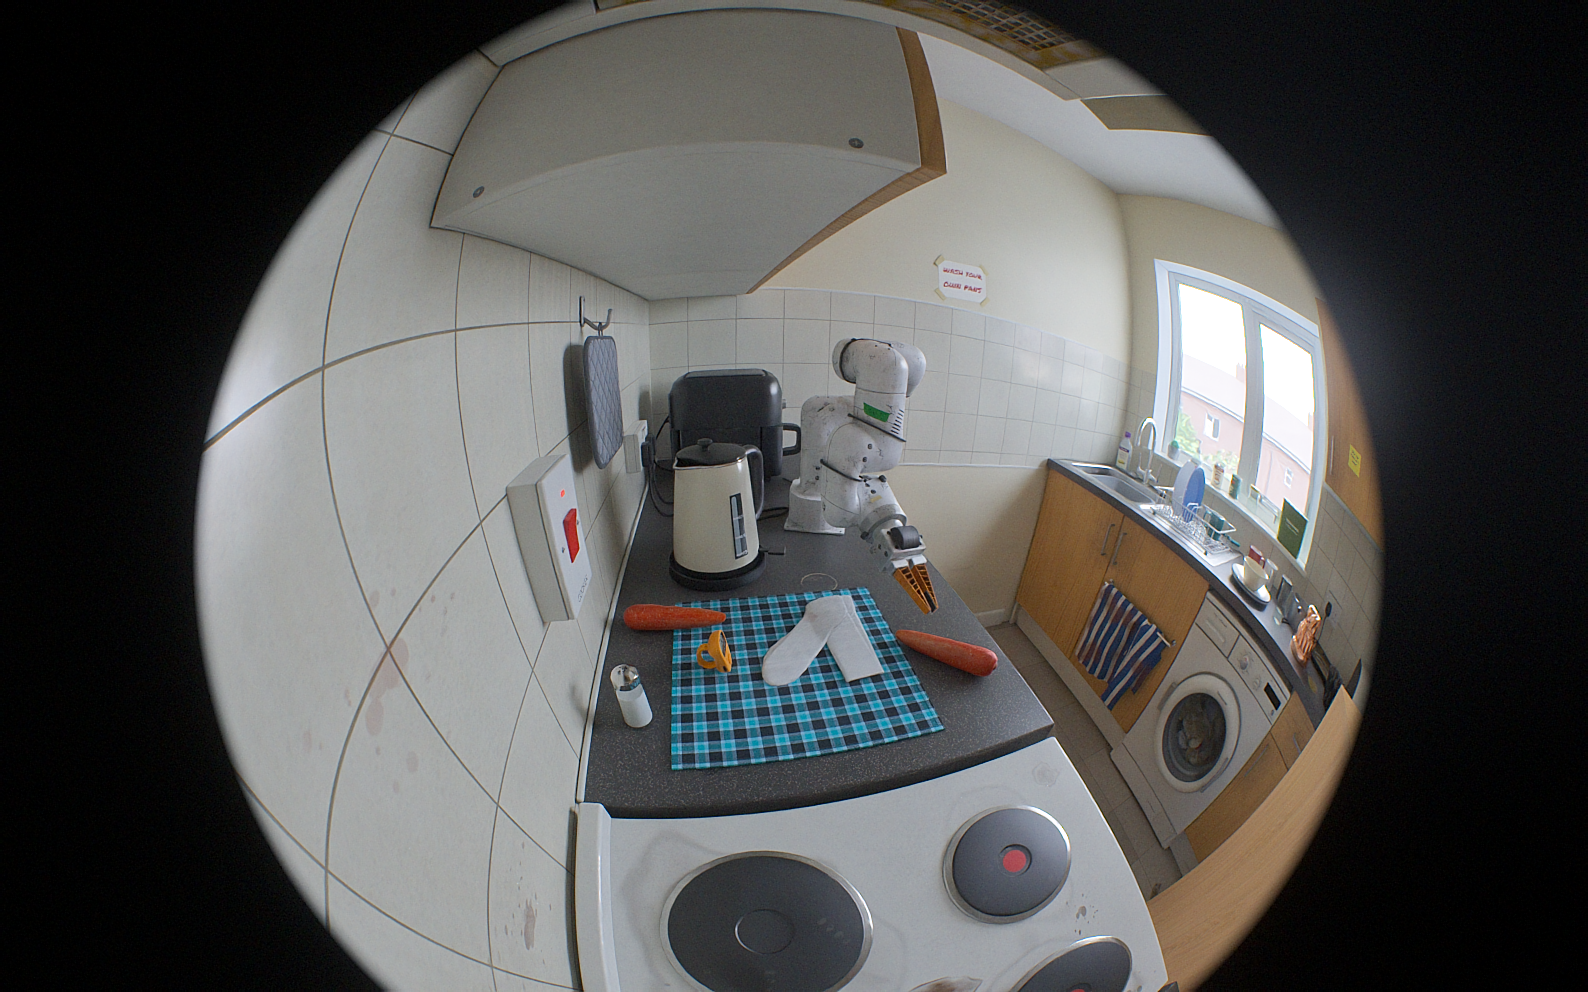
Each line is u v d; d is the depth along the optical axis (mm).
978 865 318
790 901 302
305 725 52
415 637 171
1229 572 810
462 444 236
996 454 1623
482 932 108
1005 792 403
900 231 1129
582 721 461
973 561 1872
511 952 121
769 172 189
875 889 317
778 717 504
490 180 107
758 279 800
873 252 1165
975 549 1840
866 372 594
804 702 527
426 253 121
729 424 1081
